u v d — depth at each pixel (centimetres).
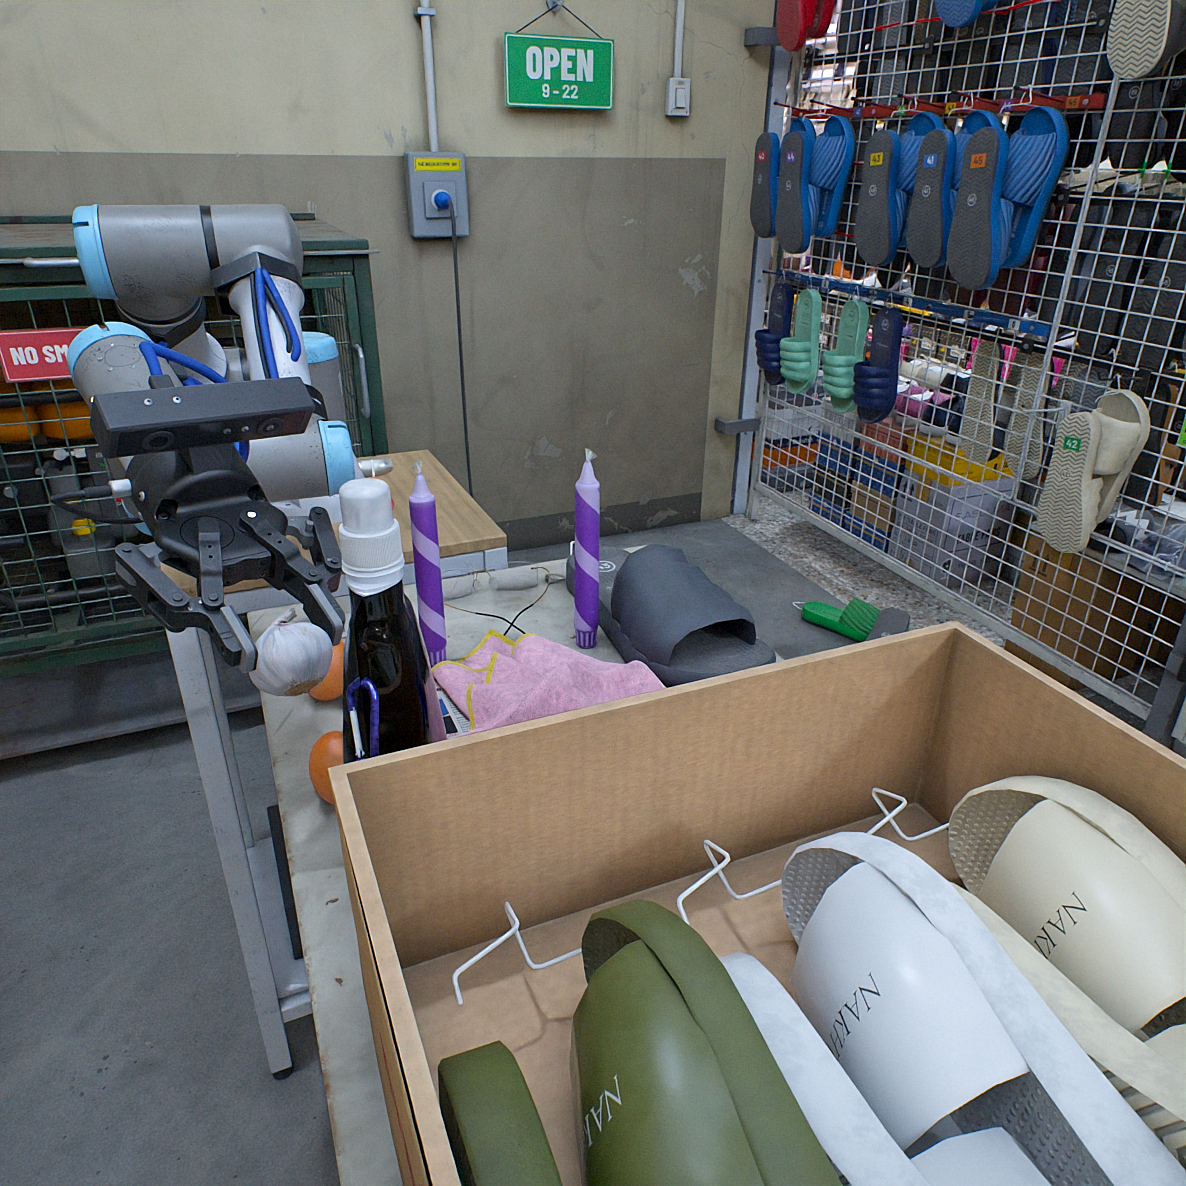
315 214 222.8
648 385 280.5
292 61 207.6
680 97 243.1
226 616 51.9
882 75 224.0
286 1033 130.8
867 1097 36.4
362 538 43.2
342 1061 45.2
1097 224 176.3
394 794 44.0
